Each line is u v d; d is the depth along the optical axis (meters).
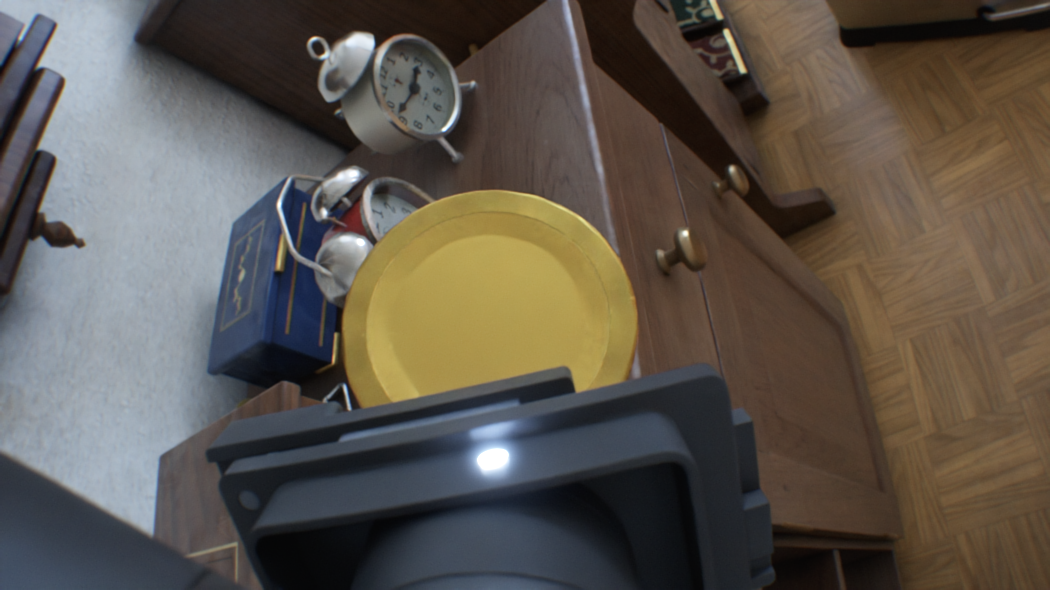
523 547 0.105
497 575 0.097
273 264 0.545
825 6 1.327
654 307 0.471
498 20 0.771
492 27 0.779
